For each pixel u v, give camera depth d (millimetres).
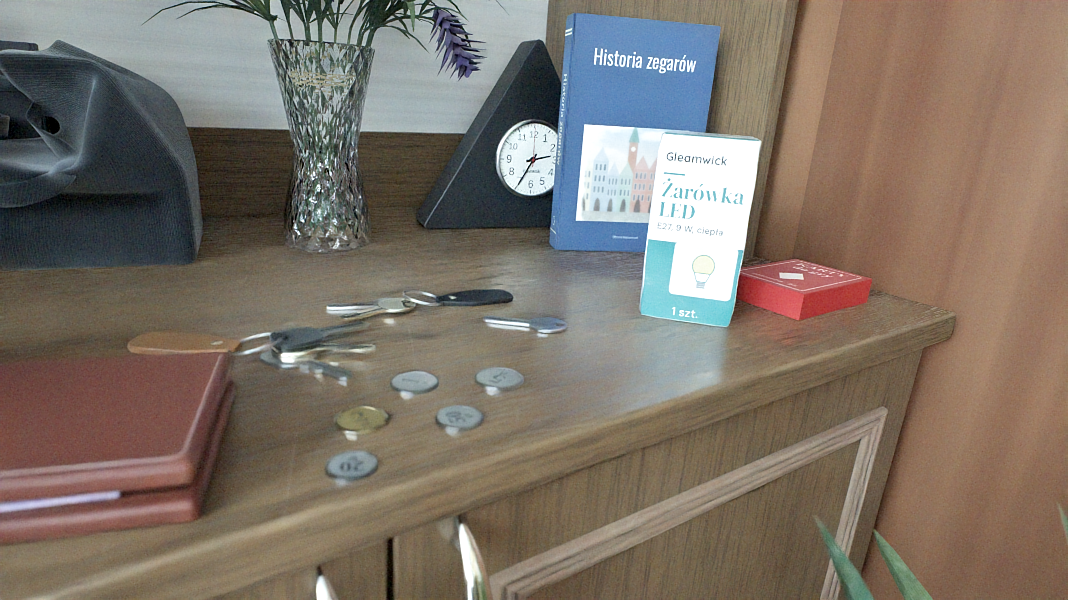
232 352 313
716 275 399
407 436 257
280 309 387
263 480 222
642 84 547
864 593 222
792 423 402
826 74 554
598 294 459
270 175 644
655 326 402
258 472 227
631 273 521
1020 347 462
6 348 310
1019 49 441
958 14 468
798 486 433
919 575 542
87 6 534
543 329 377
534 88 623
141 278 426
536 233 646
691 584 388
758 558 430
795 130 584
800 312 429
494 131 622
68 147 424
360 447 247
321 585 223
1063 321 439
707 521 377
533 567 291
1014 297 461
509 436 262
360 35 504
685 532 366
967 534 507
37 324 340
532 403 291
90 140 401
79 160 401
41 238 422
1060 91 425
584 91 541
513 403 290
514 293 448
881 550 367
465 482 242
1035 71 435
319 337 331
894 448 513
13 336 324
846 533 499
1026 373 461
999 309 470
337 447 246
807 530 463
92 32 540
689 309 410
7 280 404
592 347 361
